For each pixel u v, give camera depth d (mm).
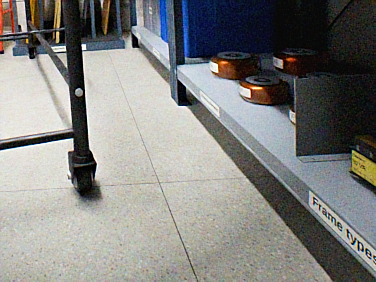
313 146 496
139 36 1660
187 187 633
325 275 435
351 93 487
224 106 702
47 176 704
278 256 468
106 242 516
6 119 1020
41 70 1561
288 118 625
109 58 1695
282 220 534
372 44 845
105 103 1090
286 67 865
